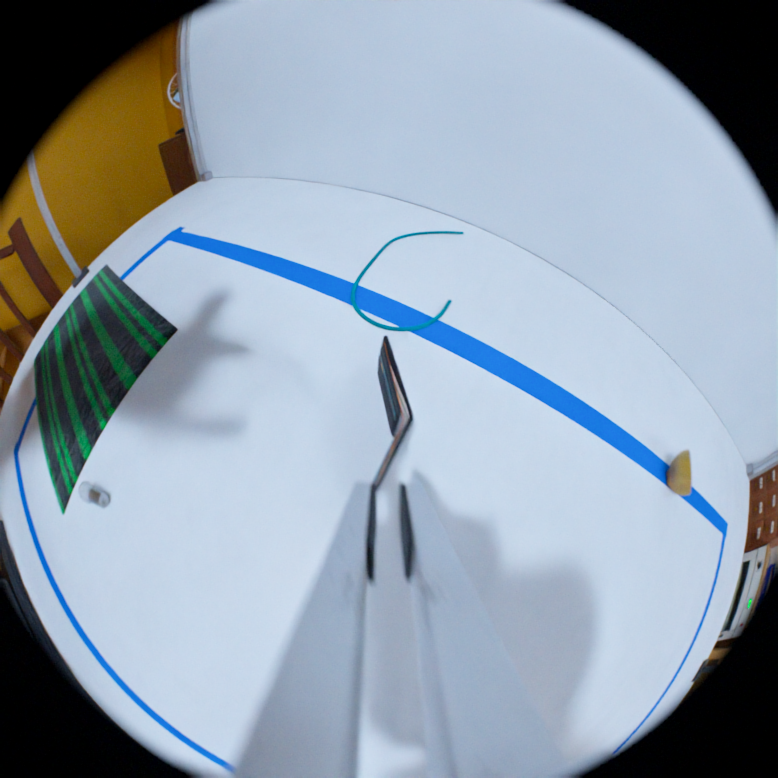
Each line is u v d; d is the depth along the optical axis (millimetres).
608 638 118
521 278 319
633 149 123
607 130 128
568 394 239
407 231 346
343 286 280
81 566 104
